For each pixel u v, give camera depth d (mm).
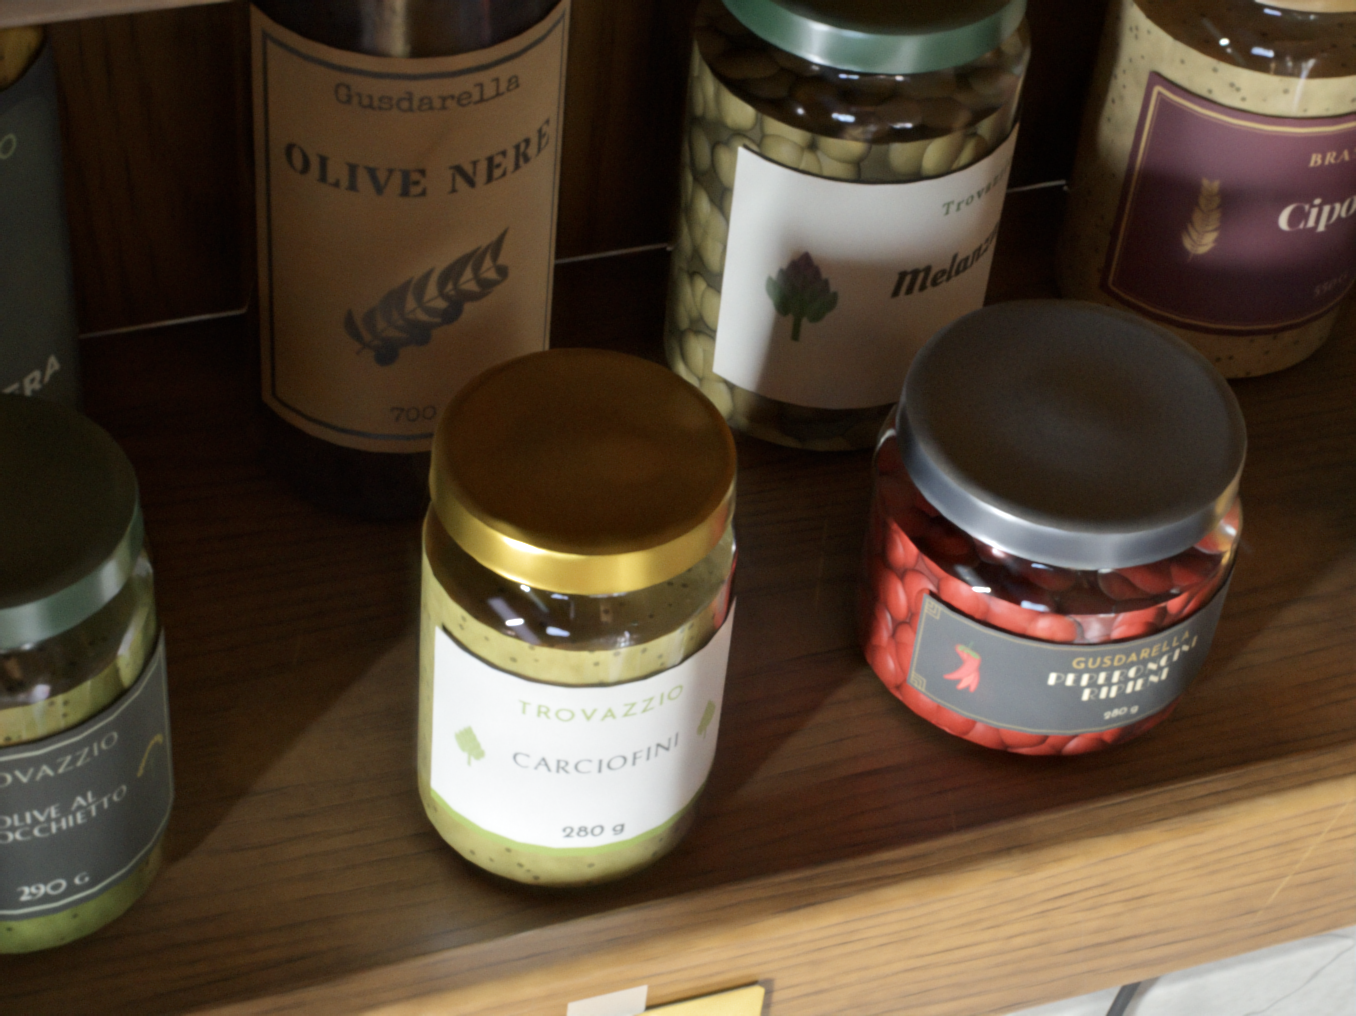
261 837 667
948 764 705
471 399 616
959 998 702
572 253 816
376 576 726
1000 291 828
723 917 651
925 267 730
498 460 606
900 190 708
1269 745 721
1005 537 662
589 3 757
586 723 621
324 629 713
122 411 756
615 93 781
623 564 592
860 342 741
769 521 755
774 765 699
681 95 790
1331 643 747
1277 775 699
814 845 684
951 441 673
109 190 744
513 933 644
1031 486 666
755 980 664
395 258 673
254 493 741
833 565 747
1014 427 679
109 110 727
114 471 590
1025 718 694
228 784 677
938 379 687
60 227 657
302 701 696
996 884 672
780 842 683
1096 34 829
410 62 635
